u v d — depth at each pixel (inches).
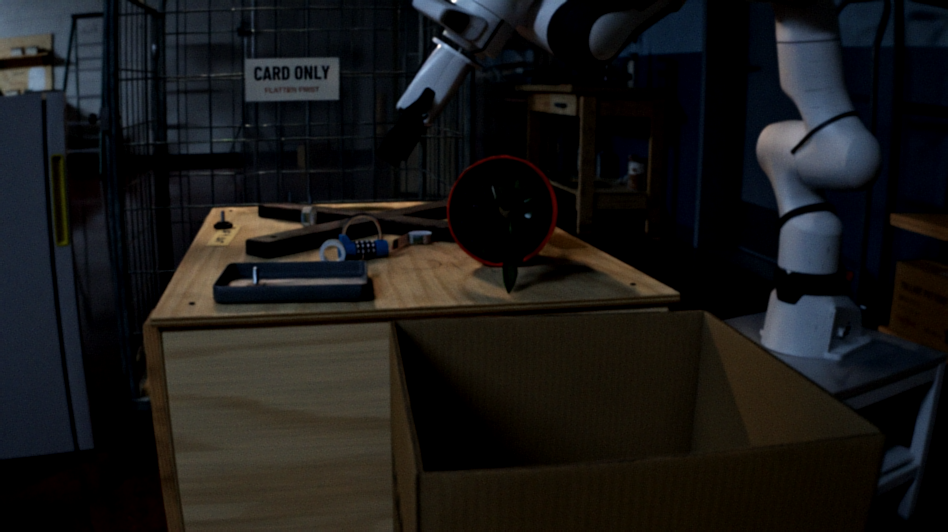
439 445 35.28
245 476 36.38
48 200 66.00
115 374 93.04
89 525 59.12
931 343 85.83
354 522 38.03
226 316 34.39
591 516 21.23
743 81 164.60
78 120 341.11
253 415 35.83
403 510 26.51
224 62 359.63
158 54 87.99
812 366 49.50
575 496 21.01
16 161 63.44
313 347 35.75
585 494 21.04
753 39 159.08
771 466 21.74
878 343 53.89
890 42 106.09
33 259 65.76
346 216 54.99
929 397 51.75
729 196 170.77
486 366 34.80
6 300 65.23
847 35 116.40
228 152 368.88
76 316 68.50
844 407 24.40
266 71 66.12
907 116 104.14
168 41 352.48
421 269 43.25
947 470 67.68
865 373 47.94
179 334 34.34
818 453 21.90
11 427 67.29
